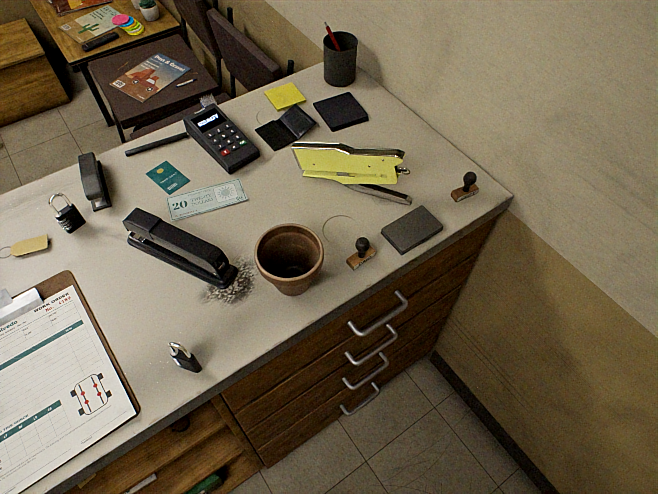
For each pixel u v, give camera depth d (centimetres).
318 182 97.5
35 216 92.0
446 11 88.3
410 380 169.8
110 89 190.7
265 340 77.6
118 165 99.9
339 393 128.6
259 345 77.1
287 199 94.9
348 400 141.7
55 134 241.7
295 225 78.8
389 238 87.9
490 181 98.0
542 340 111.9
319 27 128.2
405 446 157.1
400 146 103.7
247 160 98.9
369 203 94.4
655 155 68.4
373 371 120.2
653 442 97.1
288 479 151.2
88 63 200.7
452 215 92.8
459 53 90.6
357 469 153.0
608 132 72.8
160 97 188.0
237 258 86.7
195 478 117.0
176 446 95.2
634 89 66.5
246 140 100.1
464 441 158.1
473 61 88.6
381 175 90.4
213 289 83.0
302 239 80.3
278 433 119.7
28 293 81.7
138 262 86.1
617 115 70.3
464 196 94.0
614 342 92.8
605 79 69.2
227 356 76.0
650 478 103.2
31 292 80.8
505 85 85.0
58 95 249.9
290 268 84.8
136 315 80.0
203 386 73.2
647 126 67.4
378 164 87.4
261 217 92.2
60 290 82.3
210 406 99.8
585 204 82.9
